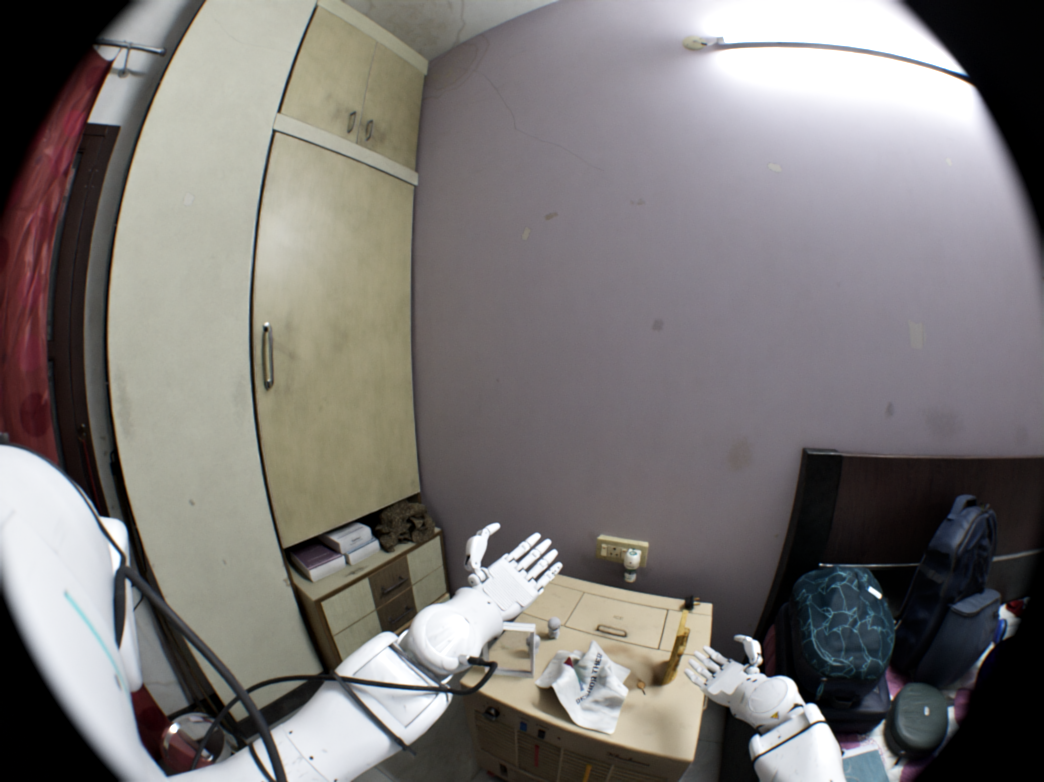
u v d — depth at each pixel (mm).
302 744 148
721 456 886
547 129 1023
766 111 651
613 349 1022
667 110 809
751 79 641
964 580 270
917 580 404
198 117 511
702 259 851
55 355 368
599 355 1047
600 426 1070
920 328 522
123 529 92
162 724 373
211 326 707
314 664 929
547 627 760
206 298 683
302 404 993
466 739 813
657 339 951
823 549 656
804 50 504
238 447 795
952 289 435
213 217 654
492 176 1160
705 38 669
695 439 922
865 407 646
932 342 502
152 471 559
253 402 855
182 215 570
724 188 779
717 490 897
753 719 248
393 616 1170
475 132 1174
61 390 391
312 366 1021
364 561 1149
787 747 172
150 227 497
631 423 1018
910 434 564
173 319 604
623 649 696
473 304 1263
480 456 1322
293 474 960
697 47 692
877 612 389
